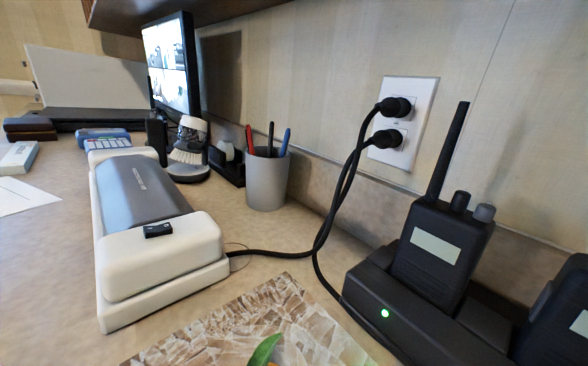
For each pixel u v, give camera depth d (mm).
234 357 185
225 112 686
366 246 342
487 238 168
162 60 624
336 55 355
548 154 205
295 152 438
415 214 201
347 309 231
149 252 194
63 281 241
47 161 512
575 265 142
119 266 181
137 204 259
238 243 319
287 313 225
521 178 220
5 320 203
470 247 173
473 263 176
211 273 239
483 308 201
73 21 1117
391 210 306
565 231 206
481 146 238
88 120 739
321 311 231
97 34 1176
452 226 180
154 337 197
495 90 223
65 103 900
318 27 372
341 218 376
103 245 197
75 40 1138
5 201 359
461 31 236
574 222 201
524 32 205
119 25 877
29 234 300
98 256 189
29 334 195
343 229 378
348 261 308
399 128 295
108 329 190
